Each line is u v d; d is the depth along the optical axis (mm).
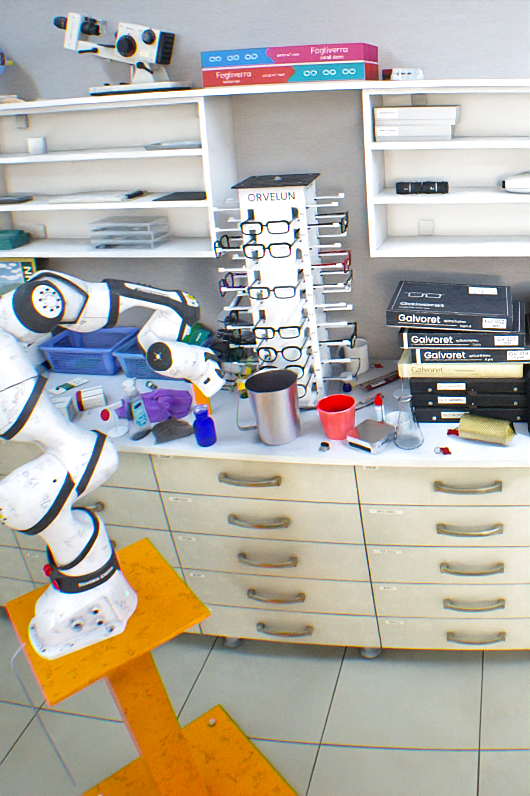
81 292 1192
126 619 1075
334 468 1585
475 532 1606
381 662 1805
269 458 1546
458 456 1578
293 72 1712
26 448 1559
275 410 1551
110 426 1620
